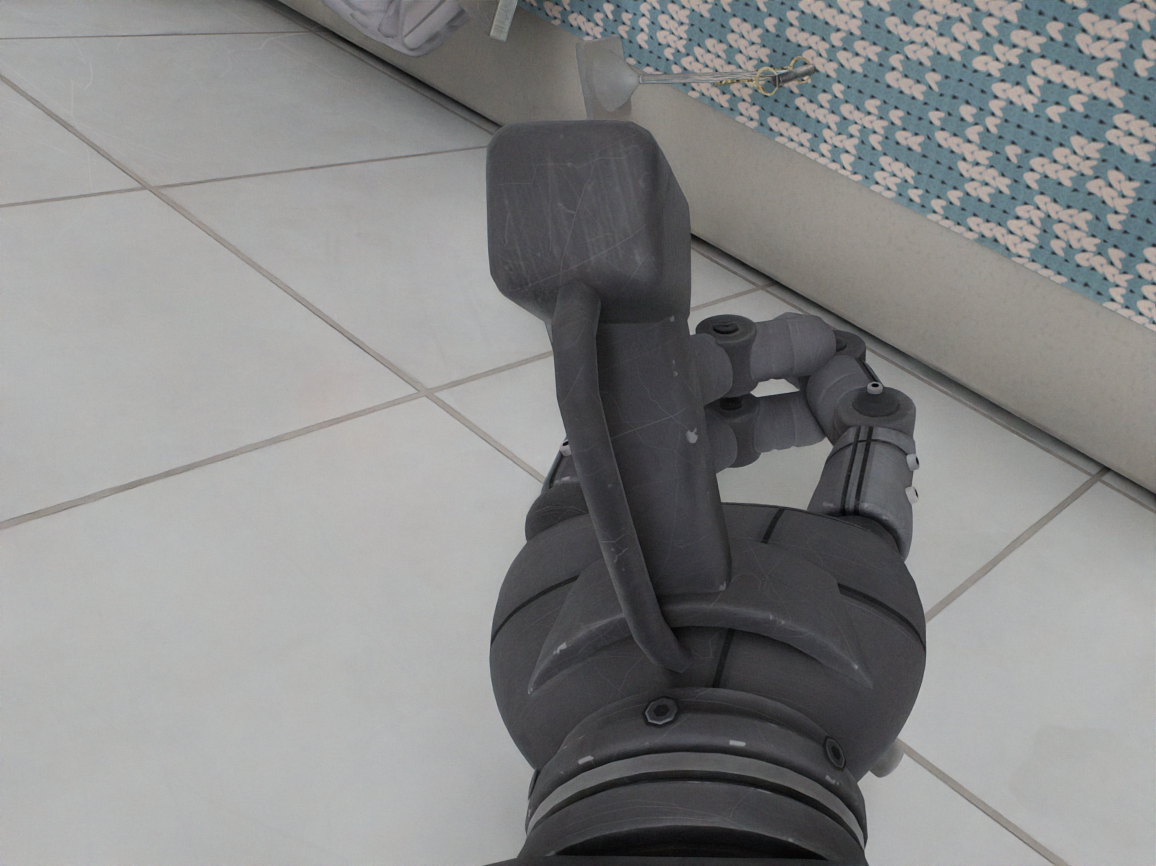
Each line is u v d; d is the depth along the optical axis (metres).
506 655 0.118
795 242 0.359
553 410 0.284
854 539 0.126
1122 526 0.306
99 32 0.422
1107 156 0.279
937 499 0.294
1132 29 0.262
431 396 0.276
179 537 0.215
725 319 0.170
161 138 0.359
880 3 0.301
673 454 0.093
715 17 0.339
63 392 0.242
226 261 0.305
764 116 0.344
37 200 0.307
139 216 0.314
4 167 0.318
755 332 0.167
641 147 0.073
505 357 0.300
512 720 0.117
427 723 0.193
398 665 0.202
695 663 0.106
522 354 0.303
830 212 0.345
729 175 0.365
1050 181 0.292
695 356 0.162
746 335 0.166
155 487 0.225
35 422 0.232
